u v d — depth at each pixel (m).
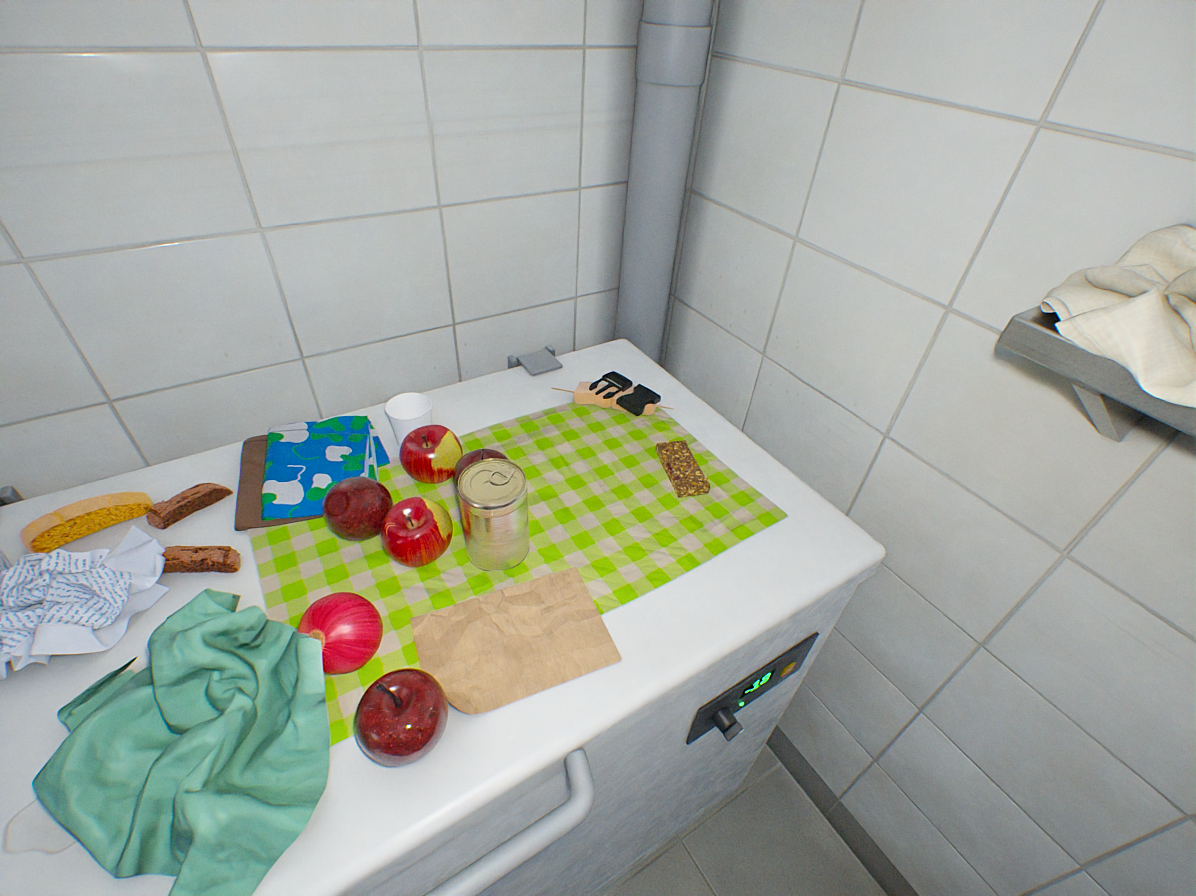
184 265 0.747
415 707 0.470
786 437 1.000
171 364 0.806
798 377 0.937
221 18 0.633
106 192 0.666
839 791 1.186
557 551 0.687
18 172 0.619
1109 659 0.669
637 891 1.142
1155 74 0.493
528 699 0.549
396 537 0.616
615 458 0.821
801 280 0.871
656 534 0.716
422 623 0.602
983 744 0.852
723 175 0.937
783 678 0.846
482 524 0.607
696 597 0.648
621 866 1.059
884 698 0.995
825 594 0.678
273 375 0.891
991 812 0.878
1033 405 0.654
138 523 0.685
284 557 0.658
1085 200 0.559
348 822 0.464
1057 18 0.535
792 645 0.783
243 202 0.742
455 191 0.876
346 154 0.771
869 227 0.753
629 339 1.136
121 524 0.683
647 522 0.730
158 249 0.723
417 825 0.467
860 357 0.825
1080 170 0.555
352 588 0.632
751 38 0.815
